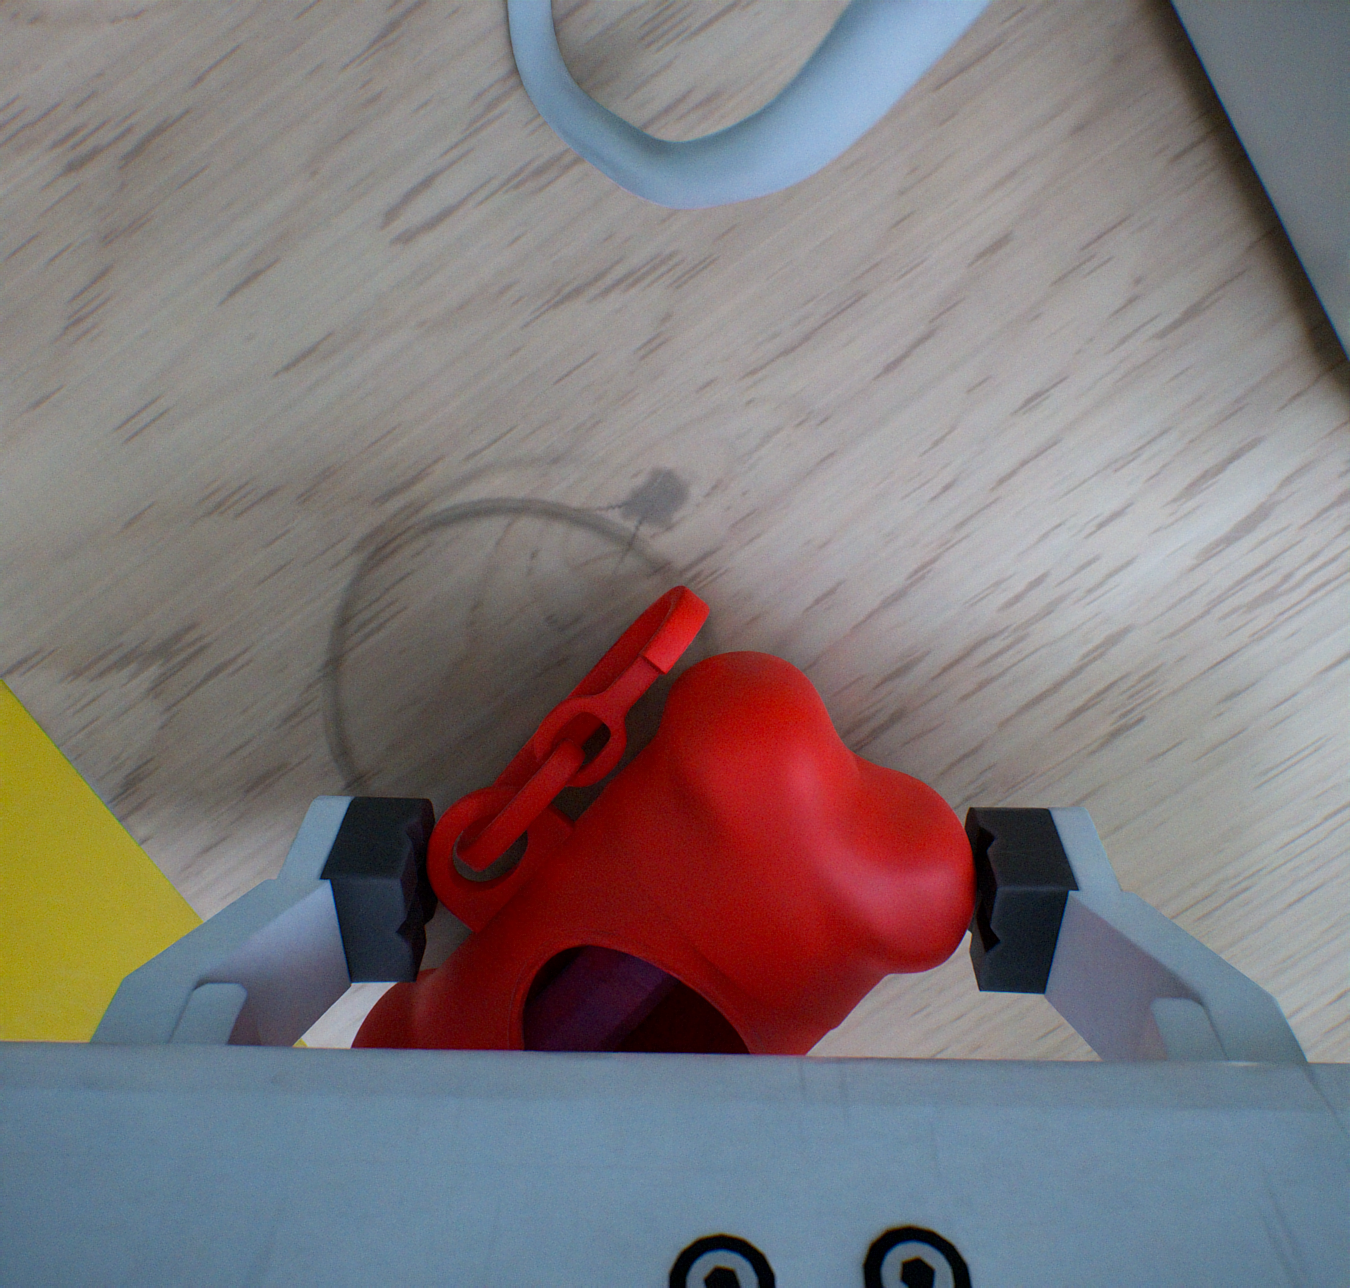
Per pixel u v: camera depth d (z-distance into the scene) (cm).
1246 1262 9.2
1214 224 15.9
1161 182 15.8
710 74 15.5
